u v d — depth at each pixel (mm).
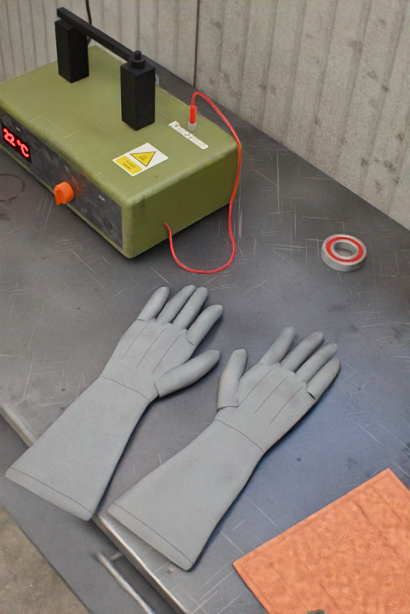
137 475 1008
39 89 1337
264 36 1388
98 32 1244
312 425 1073
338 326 1192
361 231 1335
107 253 1267
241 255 1280
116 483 998
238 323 1185
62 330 1157
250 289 1232
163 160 1224
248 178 1410
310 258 1285
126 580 1001
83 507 956
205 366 1105
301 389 1080
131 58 1196
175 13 1540
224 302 1211
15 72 2196
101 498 974
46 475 975
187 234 1306
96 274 1235
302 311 1208
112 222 1218
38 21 1958
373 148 1329
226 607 899
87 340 1148
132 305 1197
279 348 1124
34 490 968
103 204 1211
